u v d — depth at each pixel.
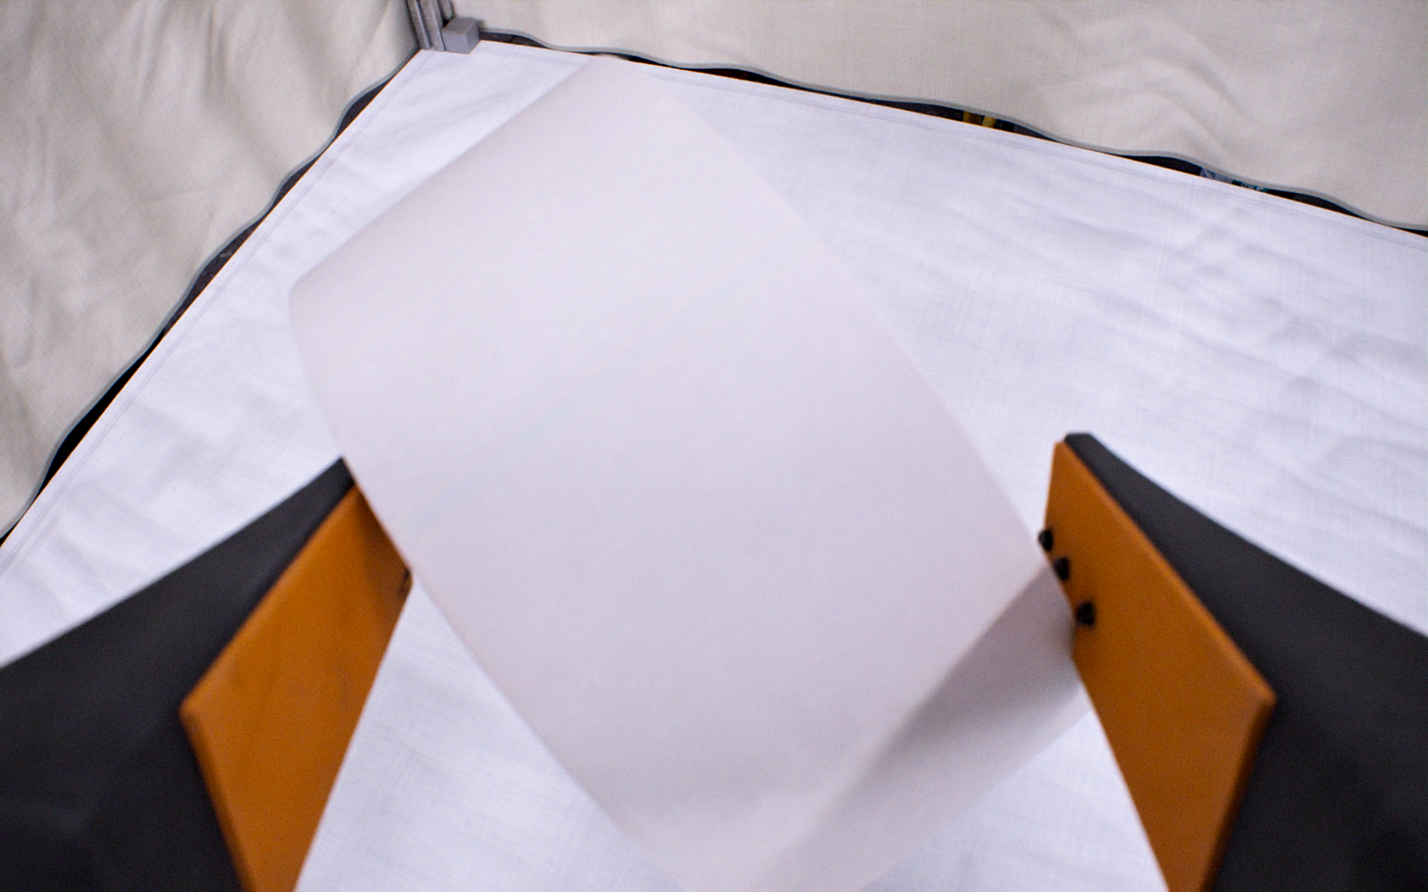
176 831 0.068
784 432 0.098
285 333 0.553
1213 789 0.076
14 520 0.490
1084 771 0.388
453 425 0.101
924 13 0.580
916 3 0.576
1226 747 0.074
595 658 0.097
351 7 0.635
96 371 0.529
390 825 0.394
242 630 0.081
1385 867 0.055
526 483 0.098
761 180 0.103
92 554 0.477
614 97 0.116
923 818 0.118
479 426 0.100
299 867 0.087
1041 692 0.113
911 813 0.116
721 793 0.102
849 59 0.618
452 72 0.686
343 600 0.101
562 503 0.098
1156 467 0.466
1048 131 0.602
